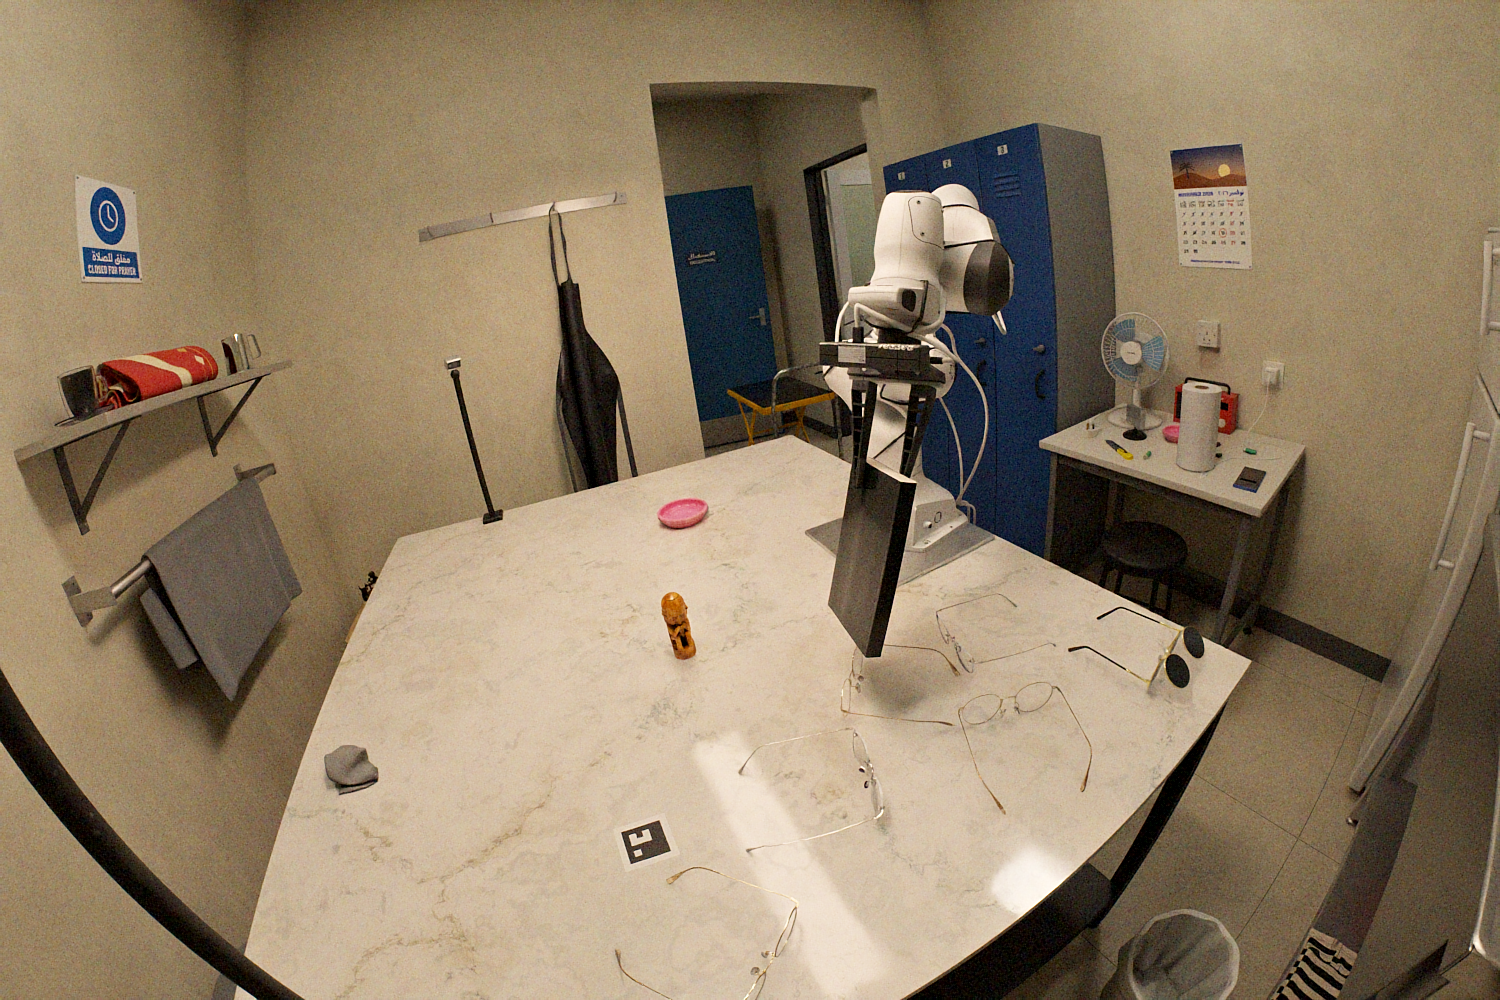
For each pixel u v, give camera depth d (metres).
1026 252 1.697
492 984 0.282
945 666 0.675
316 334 1.542
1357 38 0.643
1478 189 0.465
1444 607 0.476
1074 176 1.605
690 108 4.052
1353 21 0.630
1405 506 0.823
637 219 1.958
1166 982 0.493
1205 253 1.401
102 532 0.541
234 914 0.459
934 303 0.604
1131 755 0.442
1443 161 0.541
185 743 0.590
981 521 2.233
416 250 1.651
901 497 0.557
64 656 0.357
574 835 0.472
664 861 0.440
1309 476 1.161
